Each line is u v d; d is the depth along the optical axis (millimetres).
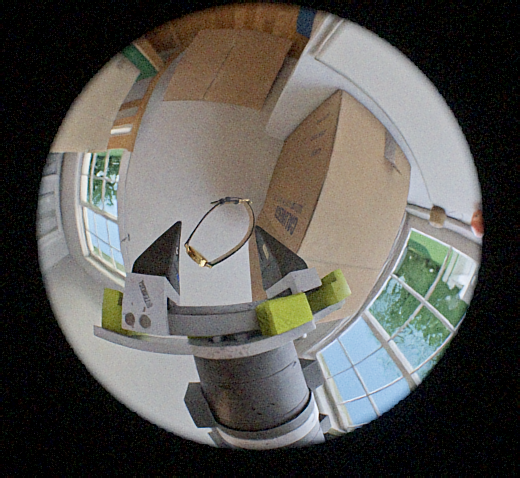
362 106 114
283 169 361
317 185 165
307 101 188
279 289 84
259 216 532
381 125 123
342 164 148
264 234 119
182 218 585
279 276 85
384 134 129
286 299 52
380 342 285
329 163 148
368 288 234
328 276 85
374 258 212
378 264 223
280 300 51
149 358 415
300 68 98
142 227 561
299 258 101
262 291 230
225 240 647
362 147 140
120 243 549
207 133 476
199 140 482
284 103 224
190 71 273
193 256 96
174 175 515
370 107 110
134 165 445
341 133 134
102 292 589
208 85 352
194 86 340
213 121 459
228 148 516
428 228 250
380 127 125
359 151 142
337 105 123
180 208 569
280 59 273
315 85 129
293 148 309
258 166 559
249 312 54
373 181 158
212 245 647
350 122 127
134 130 318
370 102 99
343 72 67
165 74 260
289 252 105
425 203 222
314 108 204
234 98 416
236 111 456
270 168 568
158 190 521
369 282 229
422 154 92
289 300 52
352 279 211
